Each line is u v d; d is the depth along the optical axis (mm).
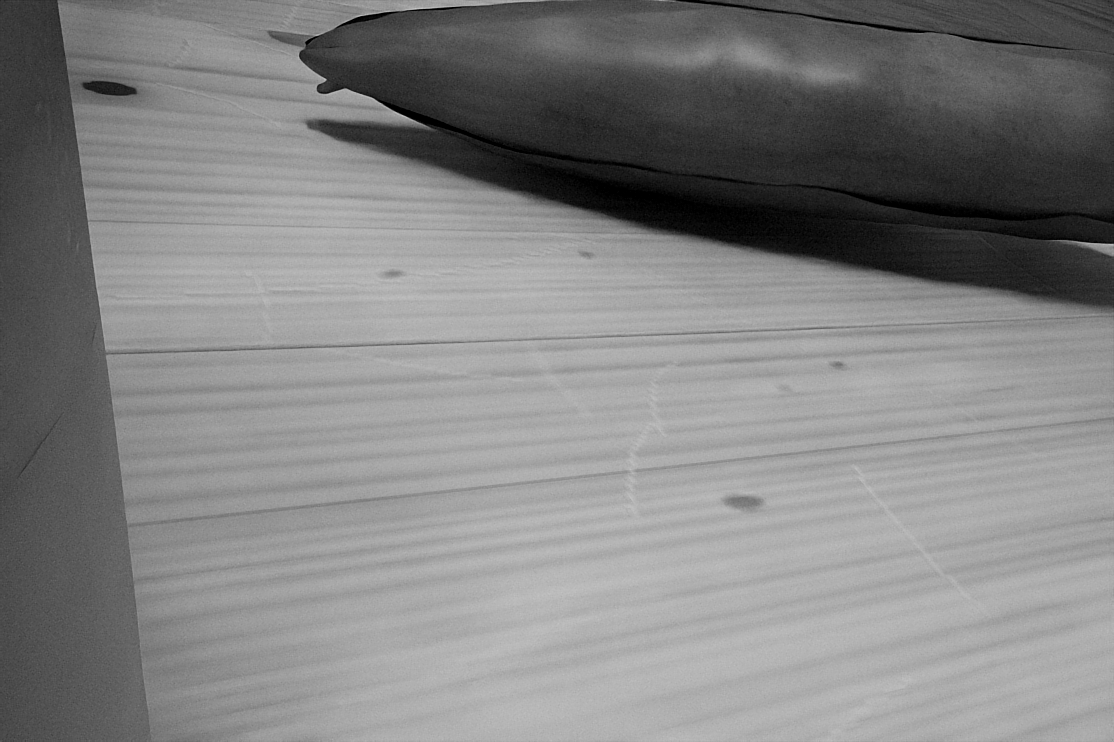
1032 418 177
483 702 104
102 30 196
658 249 189
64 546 52
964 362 186
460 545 120
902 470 155
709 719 110
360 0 243
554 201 192
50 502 50
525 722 104
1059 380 190
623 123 182
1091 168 197
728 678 115
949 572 139
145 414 123
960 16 387
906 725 117
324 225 165
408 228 171
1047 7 440
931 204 199
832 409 163
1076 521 156
